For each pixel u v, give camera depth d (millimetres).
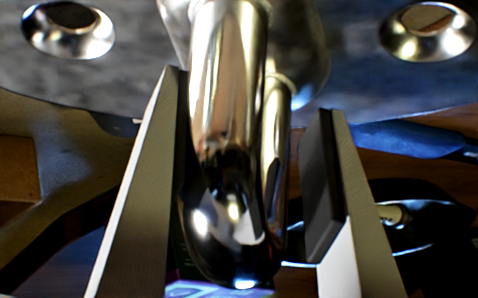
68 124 527
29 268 679
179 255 567
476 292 702
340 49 207
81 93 220
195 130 169
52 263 661
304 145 189
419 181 613
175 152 164
